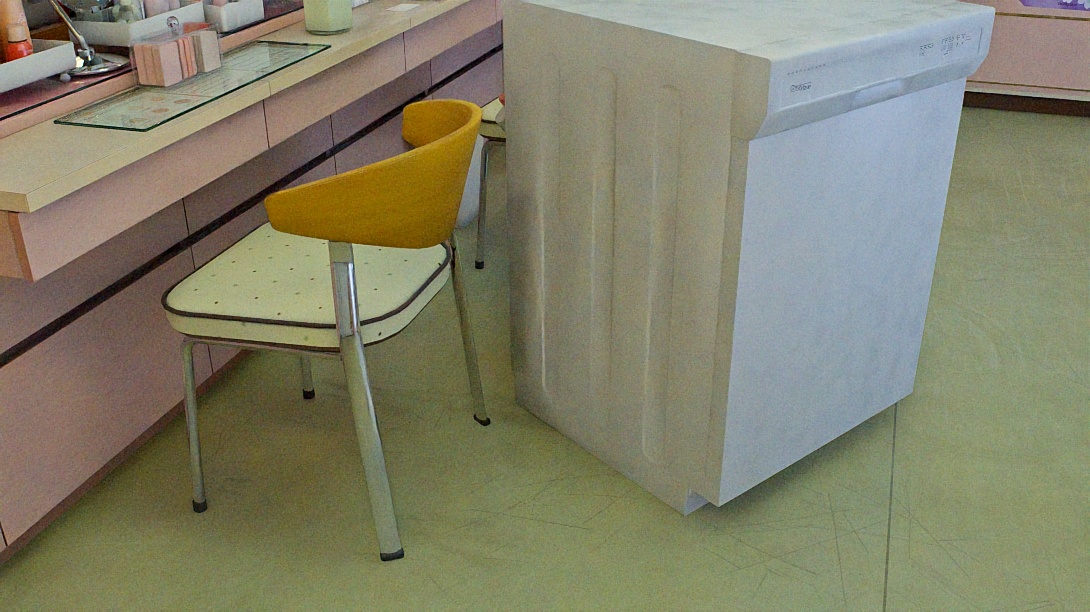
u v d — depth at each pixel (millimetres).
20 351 1799
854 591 1741
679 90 1622
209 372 2305
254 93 1904
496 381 2372
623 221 1820
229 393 2334
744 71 1503
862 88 1624
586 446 2118
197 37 1931
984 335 2545
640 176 1751
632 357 1913
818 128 1639
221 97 1843
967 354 2461
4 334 1720
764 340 1750
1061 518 1904
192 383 1834
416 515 1938
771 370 1797
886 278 1943
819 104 1572
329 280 1807
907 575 1774
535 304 2112
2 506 1764
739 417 1784
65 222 1526
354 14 2508
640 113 1706
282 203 1541
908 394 2174
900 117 1781
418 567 1808
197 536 1886
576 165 1877
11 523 1789
